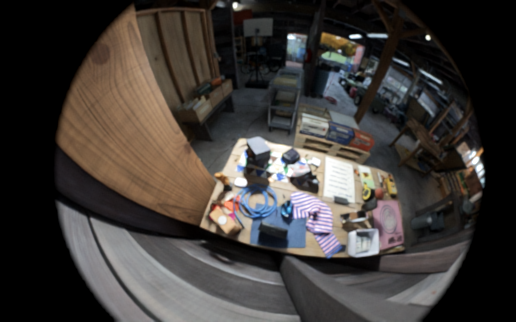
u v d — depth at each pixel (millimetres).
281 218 541
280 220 536
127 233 167
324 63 2065
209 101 1451
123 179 171
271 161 716
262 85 2972
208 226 504
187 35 814
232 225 404
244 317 103
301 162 718
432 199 1204
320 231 487
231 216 538
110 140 120
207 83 1526
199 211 579
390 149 1971
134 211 243
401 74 2827
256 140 614
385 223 478
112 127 117
